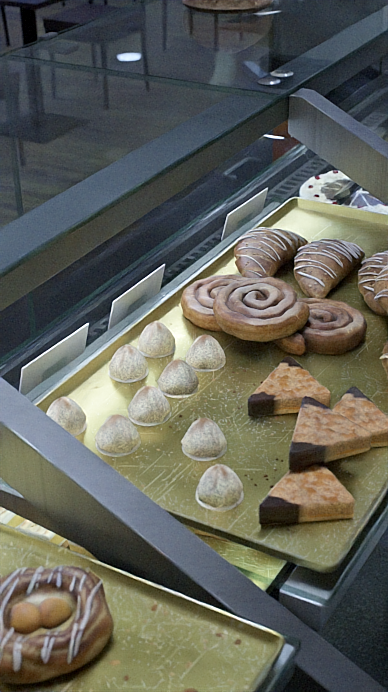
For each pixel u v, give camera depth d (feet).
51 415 3.560
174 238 7.738
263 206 5.131
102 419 3.655
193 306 4.186
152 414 3.608
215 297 4.085
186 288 4.312
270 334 3.910
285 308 3.963
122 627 2.814
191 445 3.444
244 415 3.658
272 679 2.707
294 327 3.940
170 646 2.752
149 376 3.889
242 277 4.385
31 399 3.854
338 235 4.909
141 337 4.035
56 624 2.737
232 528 3.149
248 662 2.700
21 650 2.613
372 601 4.214
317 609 2.942
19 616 2.723
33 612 2.736
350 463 3.411
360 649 3.998
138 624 2.822
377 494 3.270
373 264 4.346
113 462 3.442
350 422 3.381
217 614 2.808
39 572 2.859
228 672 2.673
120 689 2.633
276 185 8.679
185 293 4.278
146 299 4.376
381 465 3.398
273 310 3.953
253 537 3.113
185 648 2.745
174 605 2.868
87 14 19.361
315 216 5.101
